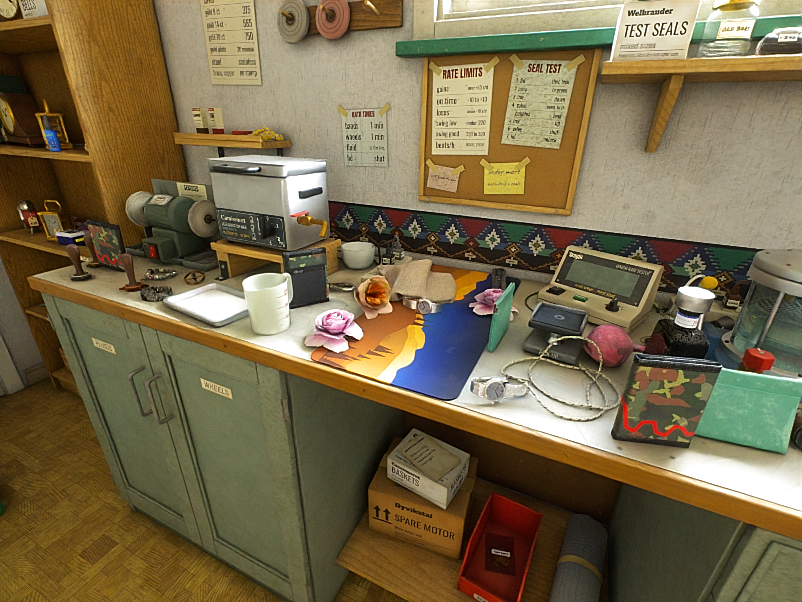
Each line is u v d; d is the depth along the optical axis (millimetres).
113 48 1168
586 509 1214
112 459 1230
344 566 1091
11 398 1916
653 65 655
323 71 1094
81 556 1235
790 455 502
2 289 1848
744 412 506
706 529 560
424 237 1148
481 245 1084
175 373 898
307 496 888
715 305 847
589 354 686
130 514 1368
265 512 957
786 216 791
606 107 851
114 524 1334
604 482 1153
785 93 729
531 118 908
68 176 1768
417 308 844
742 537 477
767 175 781
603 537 1166
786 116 739
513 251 1052
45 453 1608
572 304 837
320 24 1009
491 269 1097
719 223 841
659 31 648
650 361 468
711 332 670
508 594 1013
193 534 1173
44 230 1719
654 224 893
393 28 976
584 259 884
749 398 505
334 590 1129
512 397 599
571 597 989
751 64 606
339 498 1042
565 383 634
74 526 1324
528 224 1010
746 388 506
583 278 872
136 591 1146
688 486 462
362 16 979
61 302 987
